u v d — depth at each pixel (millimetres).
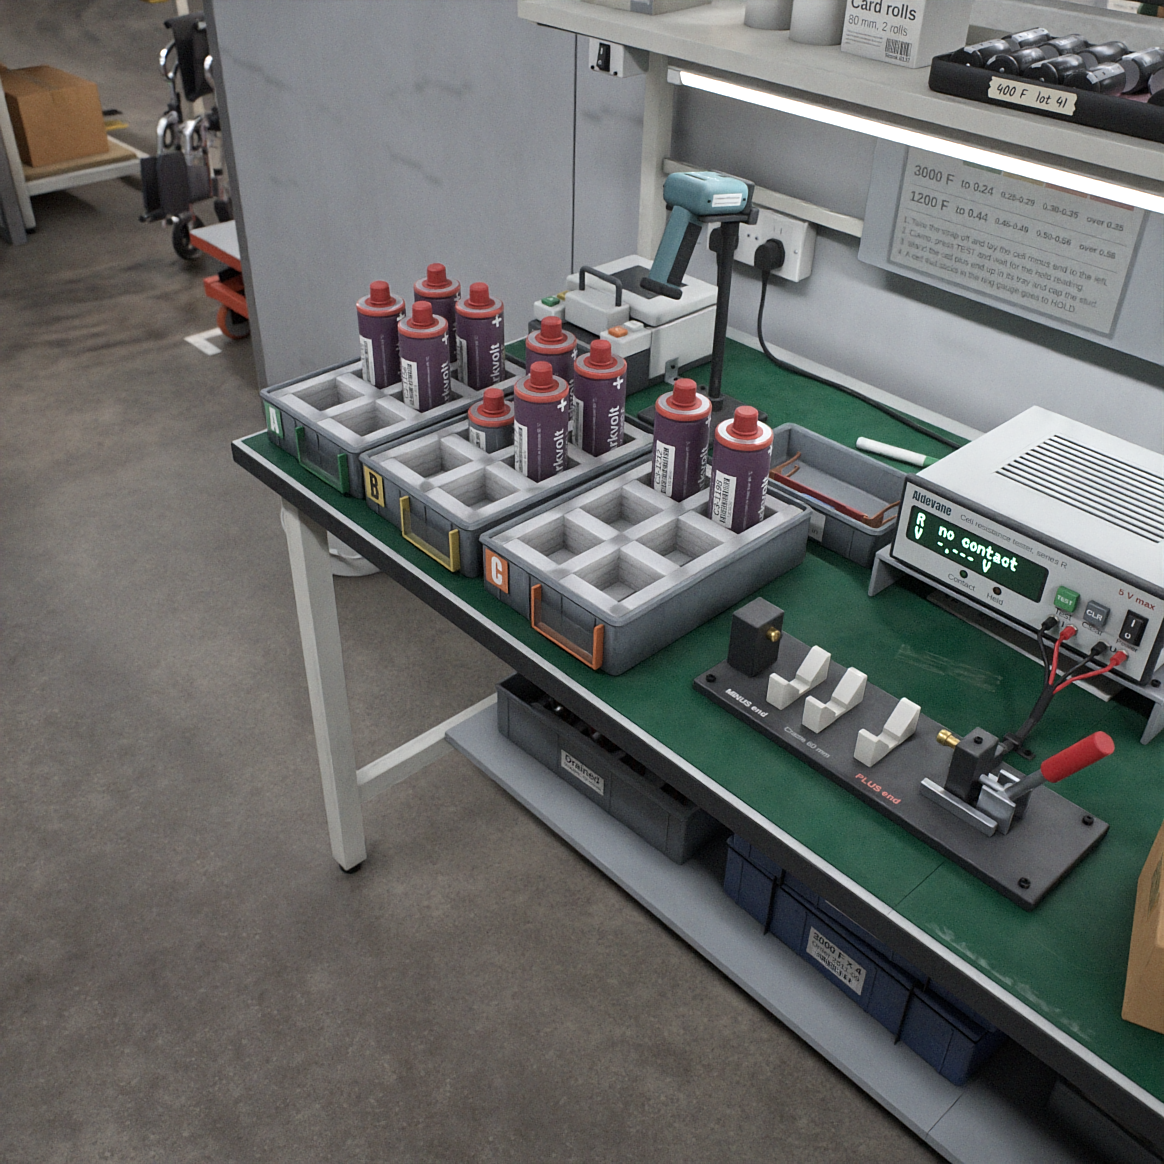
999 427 1278
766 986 1603
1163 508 1152
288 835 2063
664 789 1855
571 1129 1645
